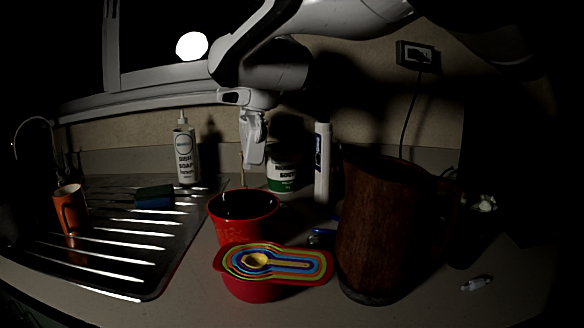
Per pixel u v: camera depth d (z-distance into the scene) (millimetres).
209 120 810
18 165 946
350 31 272
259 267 354
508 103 653
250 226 427
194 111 803
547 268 310
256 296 337
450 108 706
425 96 707
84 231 525
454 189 286
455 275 372
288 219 580
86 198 700
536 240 356
